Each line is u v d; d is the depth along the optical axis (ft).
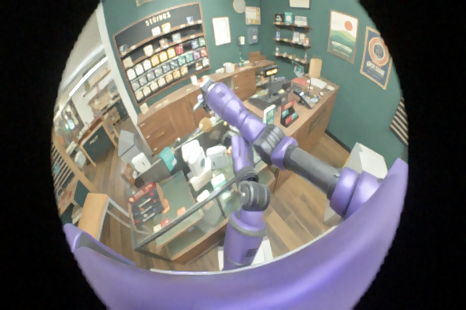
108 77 10.371
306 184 5.283
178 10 4.250
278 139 1.471
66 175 2.917
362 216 0.166
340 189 0.694
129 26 3.220
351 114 4.881
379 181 0.426
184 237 3.206
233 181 2.447
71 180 3.328
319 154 6.192
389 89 2.070
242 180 1.450
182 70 5.994
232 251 1.151
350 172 0.683
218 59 7.255
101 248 0.374
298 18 4.606
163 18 4.082
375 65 2.374
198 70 6.853
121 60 3.863
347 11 2.244
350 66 3.794
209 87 2.142
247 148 1.814
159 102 6.126
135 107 5.597
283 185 5.496
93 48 4.977
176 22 4.592
